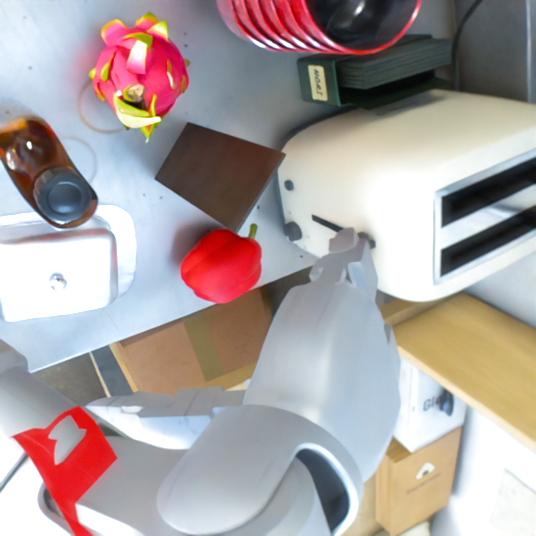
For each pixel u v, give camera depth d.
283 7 0.352
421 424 0.735
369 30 0.381
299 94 0.540
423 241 0.409
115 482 0.160
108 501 0.152
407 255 0.412
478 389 0.565
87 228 0.495
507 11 0.489
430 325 0.692
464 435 0.843
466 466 0.861
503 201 0.420
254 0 0.381
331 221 0.485
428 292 0.434
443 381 0.602
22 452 0.161
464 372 0.596
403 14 0.361
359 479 0.151
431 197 0.394
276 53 0.516
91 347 0.586
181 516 0.133
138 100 0.379
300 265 0.625
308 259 0.626
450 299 0.729
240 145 0.415
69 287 0.499
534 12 0.468
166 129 0.515
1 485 0.157
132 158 0.517
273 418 0.159
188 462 0.153
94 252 0.493
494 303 0.687
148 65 0.395
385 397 0.199
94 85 0.434
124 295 0.573
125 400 0.241
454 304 0.716
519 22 0.481
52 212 0.289
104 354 0.845
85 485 0.158
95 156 0.506
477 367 0.596
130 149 0.513
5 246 0.470
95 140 0.500
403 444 0.778
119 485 0.159
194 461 0.152
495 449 0.771
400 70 0.457
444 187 0.394
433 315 0.709
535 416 0.503
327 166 0.471
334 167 0.463
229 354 1.147
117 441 0.180
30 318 0.505
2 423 0.166
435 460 0.815
